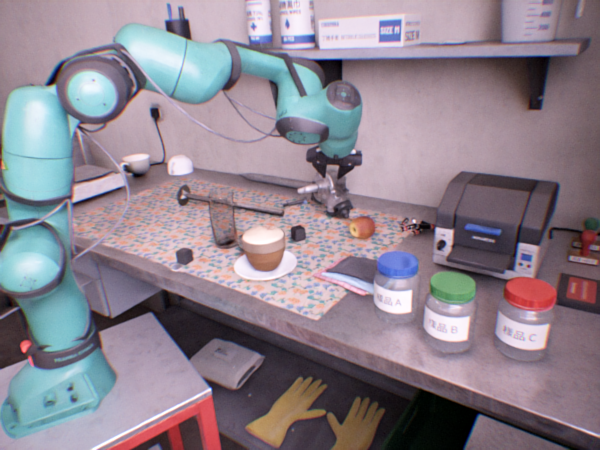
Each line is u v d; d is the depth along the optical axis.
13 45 2.359
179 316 2.180
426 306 0.759
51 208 0.818
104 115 0.723
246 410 1.616
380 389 1.675
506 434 0.606
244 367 1.723
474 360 0.740
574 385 0.679
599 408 0.637
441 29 1.170
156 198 1.566
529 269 0.914
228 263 1.096
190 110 1.799
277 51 1.216
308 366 1.809
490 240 0.937
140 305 2.611
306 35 1.269
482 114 1.190
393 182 1.411
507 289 0.718
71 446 0.847
